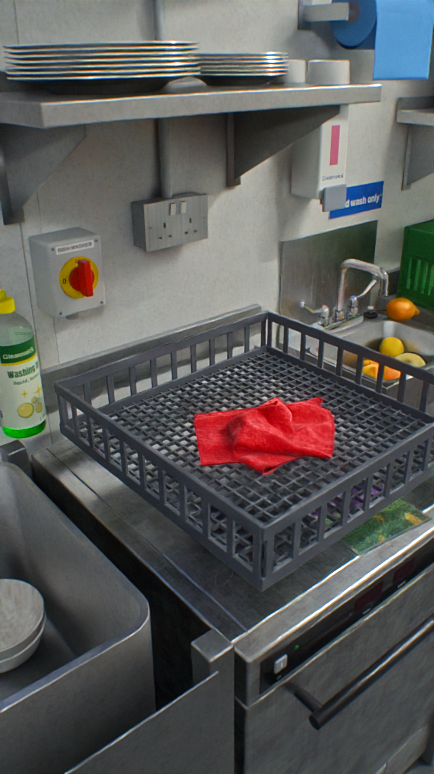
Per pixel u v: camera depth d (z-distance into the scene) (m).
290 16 1.267
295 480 0.984
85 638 0.997
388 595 0.991
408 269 1.704
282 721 0.925
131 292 1.266
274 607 0.877
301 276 1.551
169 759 0.733
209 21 1.158
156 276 1.290
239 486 0.982
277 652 0.832
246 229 1.397
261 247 1.444
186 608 0.889
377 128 1.547
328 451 1.048
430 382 1.103
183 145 1.220
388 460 0.889
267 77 0.998
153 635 1.016
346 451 1.053
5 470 1.046
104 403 1.321
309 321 1.630
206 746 0.776
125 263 1.233
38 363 1.190
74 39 1.017
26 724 0.680
